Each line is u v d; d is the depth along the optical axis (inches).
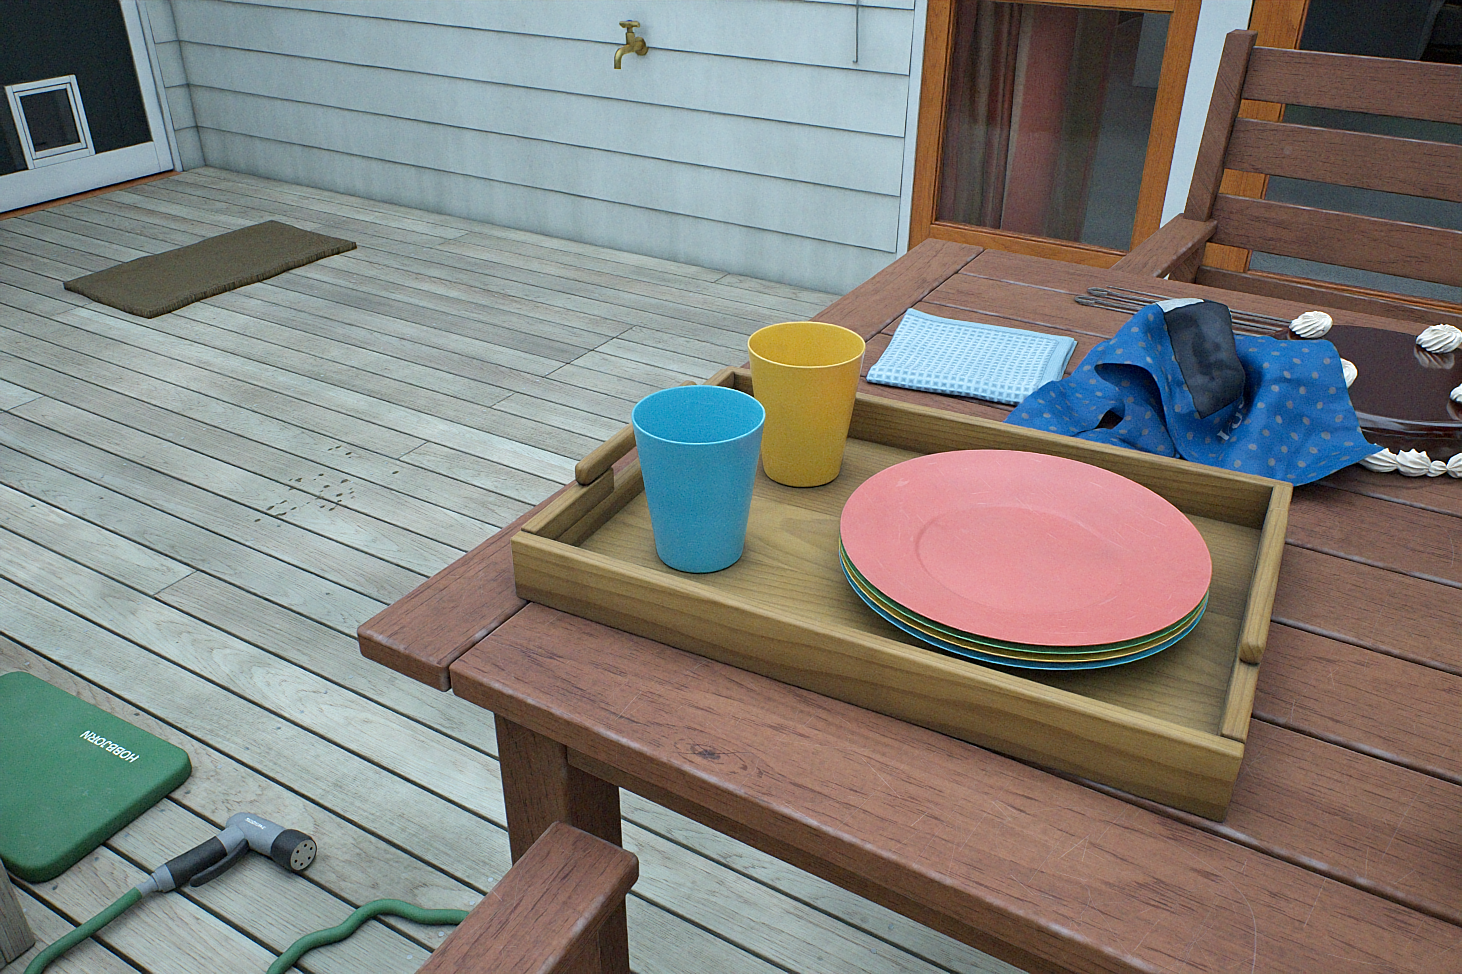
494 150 144.41
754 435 26.23
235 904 55.97
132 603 77.39
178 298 124.11
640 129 132.01
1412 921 19.55
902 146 116.90
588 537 29.22
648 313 122.95
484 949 22.77
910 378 37.61
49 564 81.39
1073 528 28.17
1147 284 46.31
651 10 124.96
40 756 63.05
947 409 36.45
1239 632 25.90
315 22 150.90
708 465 25.92
